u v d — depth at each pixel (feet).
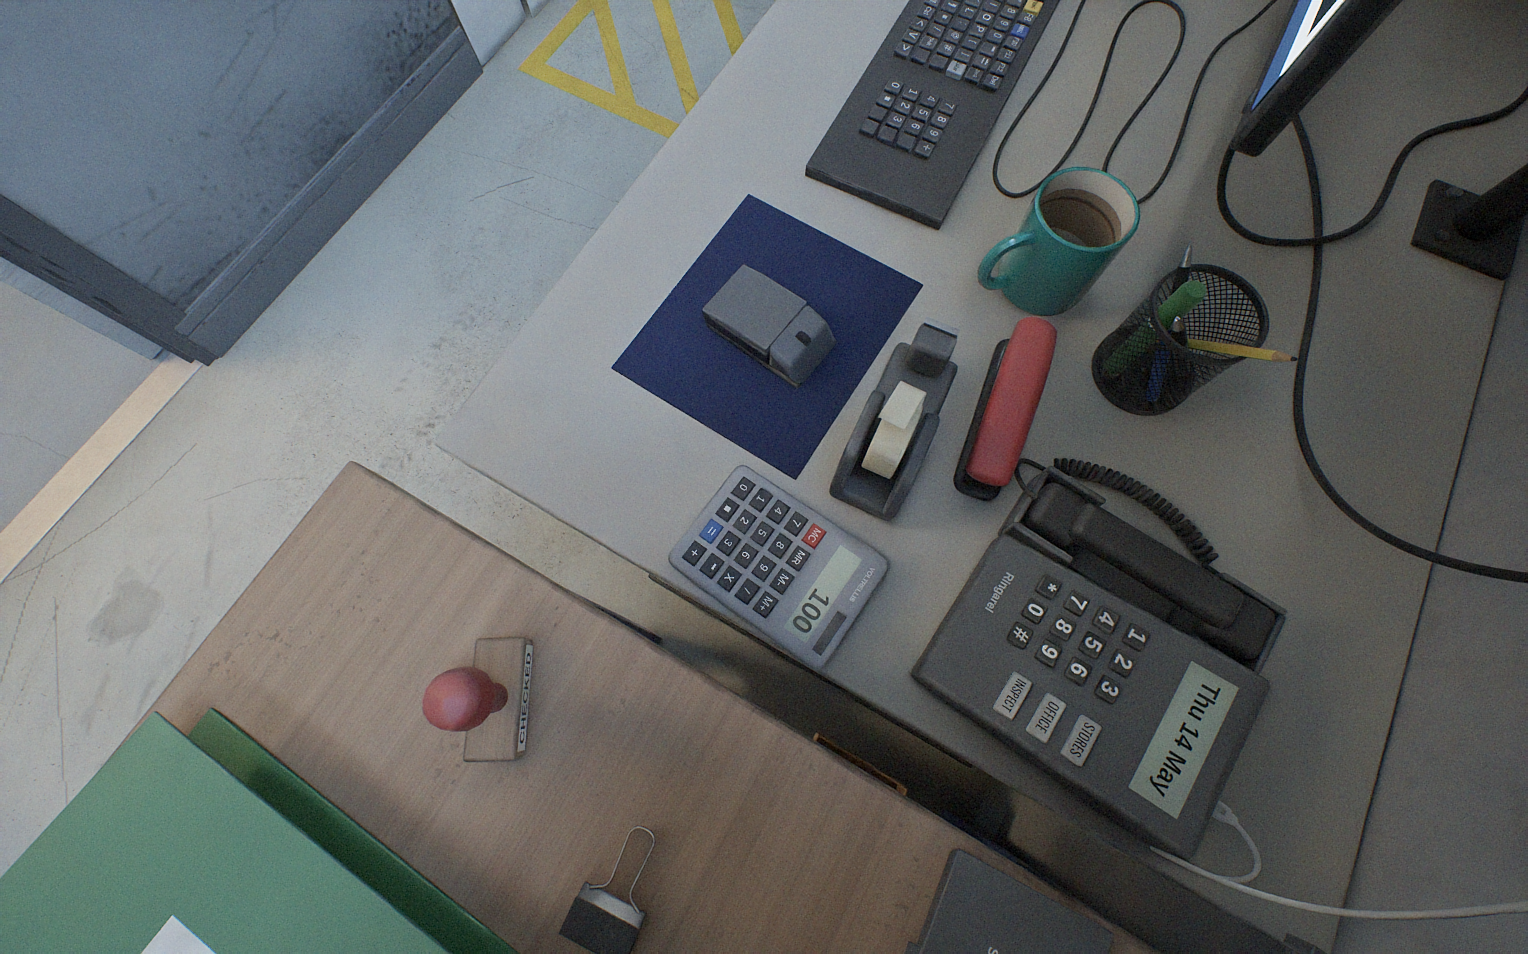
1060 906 0.967
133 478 4.391
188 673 1.135
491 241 4.949
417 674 1.129
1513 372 1.768
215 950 0.896
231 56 3.890
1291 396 1.836
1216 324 1.911
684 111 5.321
